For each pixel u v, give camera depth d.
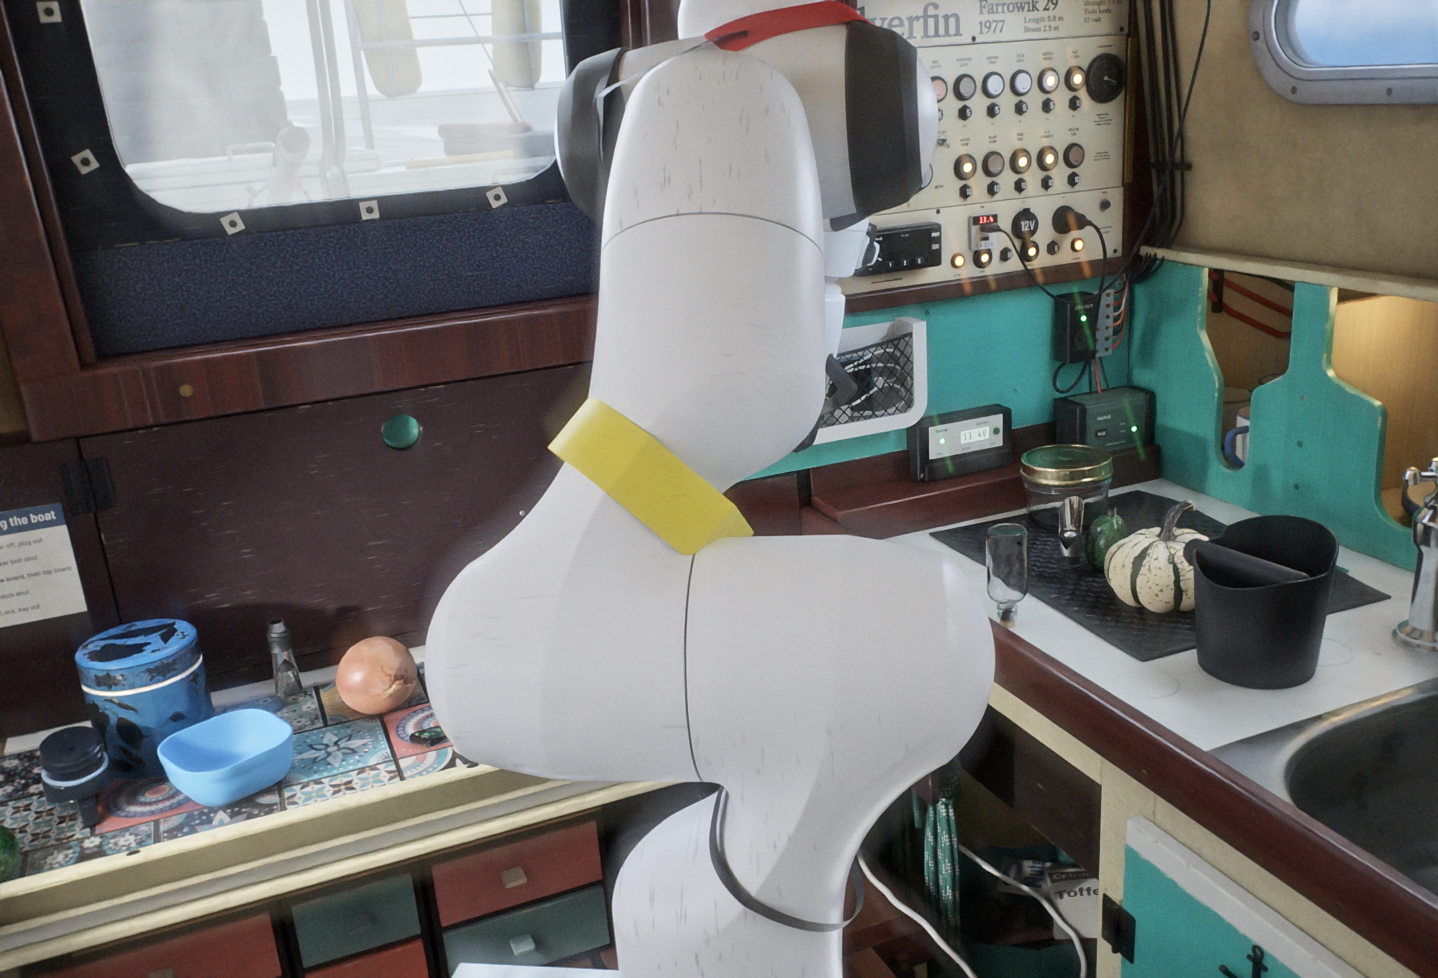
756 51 0.699
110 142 1.194
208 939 1.174
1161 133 1.552
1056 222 1.561
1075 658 1.194
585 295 1.404
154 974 1.158
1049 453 1.520
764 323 0.578
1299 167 1.388
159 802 1.121
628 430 0.564
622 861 1.341
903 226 1.464
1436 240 1.263
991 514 1.573
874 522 1.508
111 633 1.189
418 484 1.344
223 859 1.041
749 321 0.575
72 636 1.250
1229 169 1.480
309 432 1.286
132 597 1.262
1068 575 1.356
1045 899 1.540
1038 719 1.180
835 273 1.213
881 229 1.452
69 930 1.024
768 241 0.589
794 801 0.546
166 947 1.160
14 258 1.142
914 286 1.507
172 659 1.148
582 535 0.554
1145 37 1.528
